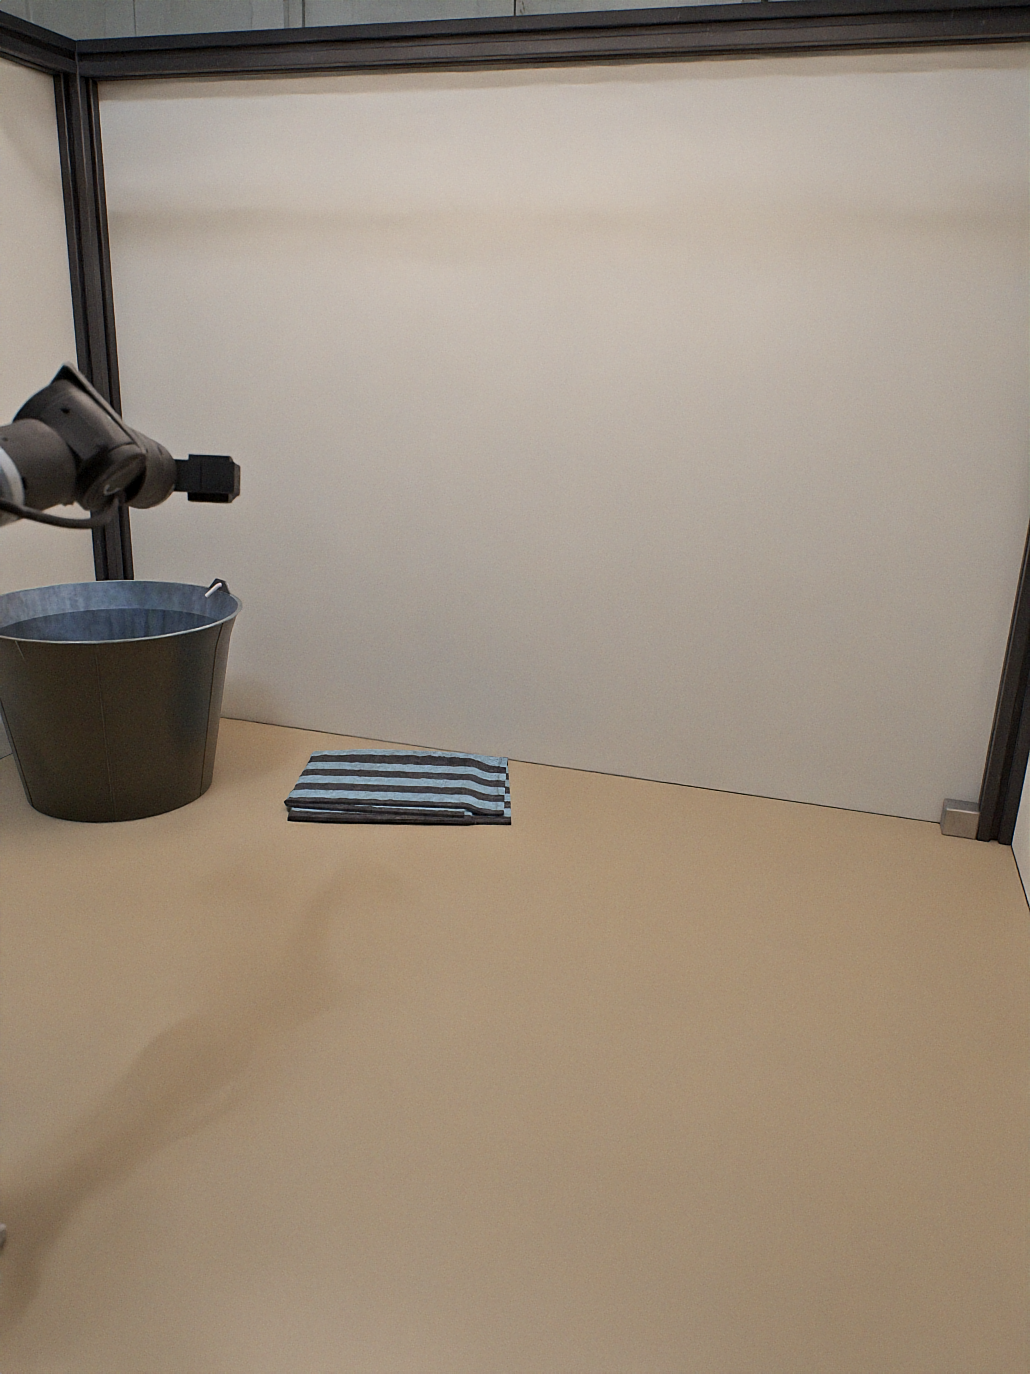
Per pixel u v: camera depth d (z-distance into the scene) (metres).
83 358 1.516
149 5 1.885
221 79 1.385
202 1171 0.759
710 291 1.278
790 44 1.153
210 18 1.859
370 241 1.386
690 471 1.344
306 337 1.449
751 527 1.341
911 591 1.305
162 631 1.476
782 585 1.349
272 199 1.409
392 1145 0.790
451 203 1.341
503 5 1.705
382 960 1.026
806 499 1.312
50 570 1.523
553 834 1.303
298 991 0.972
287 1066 0.872
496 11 1.710
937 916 1.142
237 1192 0.742
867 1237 0.722
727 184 1.241
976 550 1.270
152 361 1.529
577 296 1.326
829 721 1.380
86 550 1.590
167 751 1.289
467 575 1.475
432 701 1.546
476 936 1.073
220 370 1.501
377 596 1.525
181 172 1.437
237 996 0.962
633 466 1.364
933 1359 0.636
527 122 1.287
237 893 1.140
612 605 1.424
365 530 1.502
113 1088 0.840
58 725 1.231
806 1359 0.633
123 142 1.450
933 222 1.189
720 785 1.449
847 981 1.018
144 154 1.445
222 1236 0.705
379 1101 0.835
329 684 1.590
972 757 1.338
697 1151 0.795
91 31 1.936
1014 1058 0.913
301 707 1.616
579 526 1.407
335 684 1.587
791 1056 0.906
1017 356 1.200
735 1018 0.955
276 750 1.538
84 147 1.428
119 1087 0.841
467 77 1.294
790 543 1.332
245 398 1.501
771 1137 0.811
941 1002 0.990
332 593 1.546
